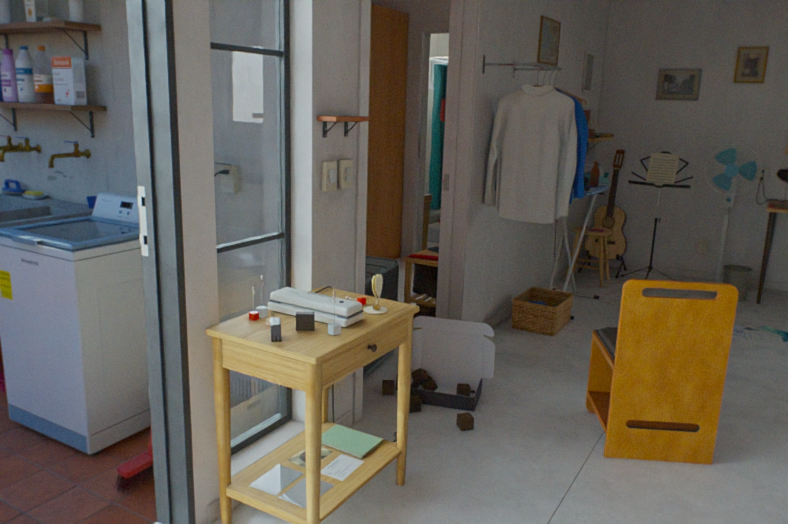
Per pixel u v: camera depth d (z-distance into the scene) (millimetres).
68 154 3241
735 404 3370
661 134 5803
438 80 7923
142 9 1872
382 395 3347
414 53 5865
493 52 3826
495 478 2635
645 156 5904
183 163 1982
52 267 2544
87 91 3253
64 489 2473
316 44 2438
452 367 3430
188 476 2183
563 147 3697
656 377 2717
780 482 2669
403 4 5847
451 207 3836
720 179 5320
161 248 2031
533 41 4357
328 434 2587
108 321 2637
